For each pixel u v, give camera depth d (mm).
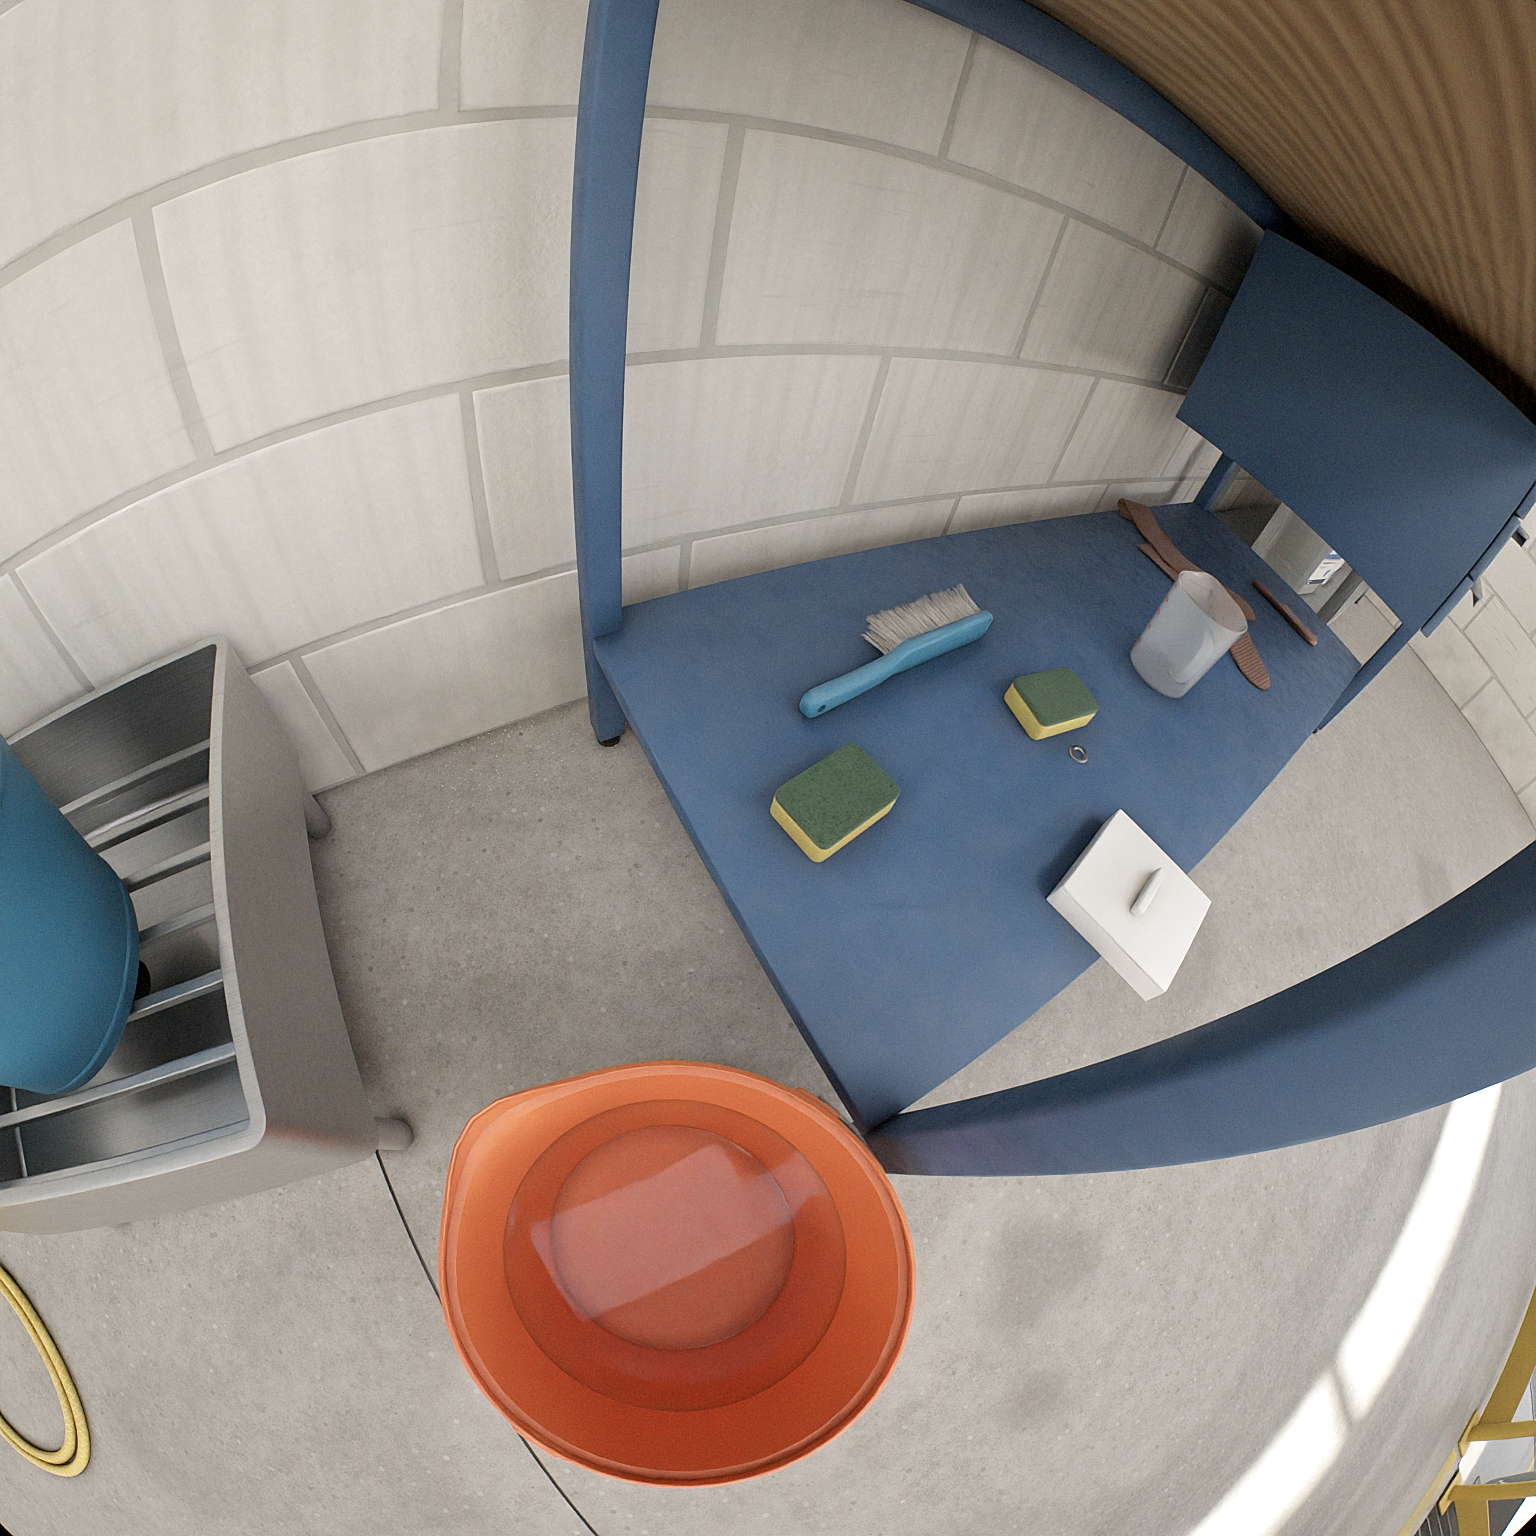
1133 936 476
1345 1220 486
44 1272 212
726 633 648
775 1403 277
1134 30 198
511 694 738
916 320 577
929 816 554
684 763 547
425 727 698
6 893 184
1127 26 196
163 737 443
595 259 325
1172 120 342
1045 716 608
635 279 420
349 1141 334
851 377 610
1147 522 1005
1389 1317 365
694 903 682
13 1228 153
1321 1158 549
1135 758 643
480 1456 298
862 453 714
